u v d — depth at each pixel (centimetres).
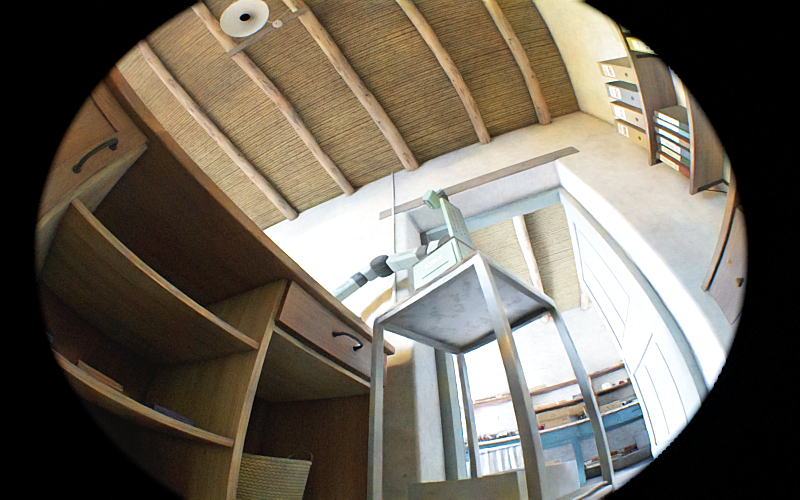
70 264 43.9
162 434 52.8
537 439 38.1
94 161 36.6
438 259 102.2
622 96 113.2
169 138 53.4
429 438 95.2
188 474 40.3
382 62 197.0
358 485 73.6
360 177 273.6
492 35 175.3
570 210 180.6
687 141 84.7
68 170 30.8
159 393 67.0
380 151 255.0
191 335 60.3
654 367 117.5
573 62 170.6
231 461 40.9
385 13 165.5
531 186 191.3
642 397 143.5
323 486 76.6
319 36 170.0
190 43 165.8
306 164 262.6
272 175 271.0
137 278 46.3
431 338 106.3
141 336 63.7
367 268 144.4
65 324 53.7
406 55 192.6
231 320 78.3
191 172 57.9
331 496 72.5
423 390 109.9
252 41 164.5
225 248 74.3
